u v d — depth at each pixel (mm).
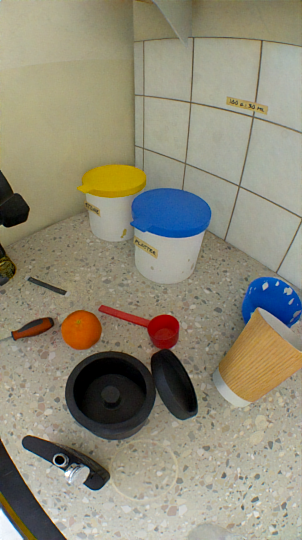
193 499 178
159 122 554
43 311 419
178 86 457
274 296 379
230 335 366
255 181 425
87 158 607
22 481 512
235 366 251
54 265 511
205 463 216
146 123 590
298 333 348
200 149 499
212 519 151
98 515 168
